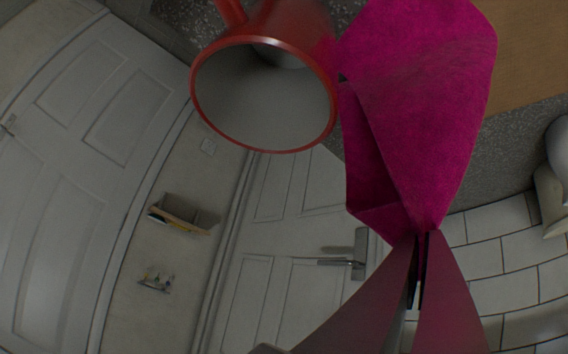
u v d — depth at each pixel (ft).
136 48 3.539
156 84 3.719
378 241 1.604
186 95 4.102
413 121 0.324
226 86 0.459
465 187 0.911
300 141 0.427
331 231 2.163
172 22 0.545
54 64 2.248
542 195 0.532
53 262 1.642
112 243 2.402
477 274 0.826
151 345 2.085
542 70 0.293
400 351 0.892
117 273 2.248
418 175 0.279
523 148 0.562
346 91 0.555
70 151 2.310
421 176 0.277
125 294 2.222
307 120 0.449
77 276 1.848
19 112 1.694
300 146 0.418
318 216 2.425
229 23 0.272
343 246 1.944
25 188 1.628
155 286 2.587
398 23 0.414
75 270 1.858
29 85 1.859
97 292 1.945
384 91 0.425
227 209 3.949
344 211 2.176
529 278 0.510
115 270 2.246
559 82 0.270
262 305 2.222
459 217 1.131
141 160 3.138
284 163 3.623
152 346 2.086
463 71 0.293
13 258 1.147
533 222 0.645
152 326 2.258
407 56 0.442
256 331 2.023
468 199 1.004
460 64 0.303
